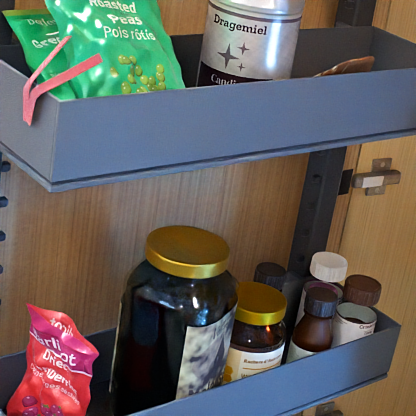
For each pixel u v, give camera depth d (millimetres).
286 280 1139
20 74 714
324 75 853
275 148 831
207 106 763
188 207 1050
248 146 808
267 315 936
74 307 1000
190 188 1041
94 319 1024
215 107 768
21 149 725
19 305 954
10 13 764
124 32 747
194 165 778
